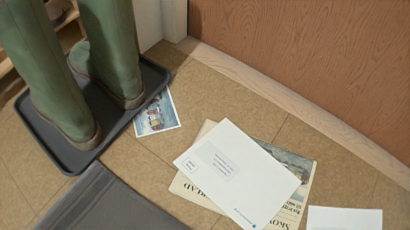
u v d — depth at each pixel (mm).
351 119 579
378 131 538
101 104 609
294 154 552
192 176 513
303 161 542
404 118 458
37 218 428
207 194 492
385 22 369
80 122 455
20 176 478
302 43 539
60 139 544
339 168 537
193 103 628
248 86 665
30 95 586
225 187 502
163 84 629
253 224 457
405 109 444
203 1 635
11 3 220
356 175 525
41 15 276
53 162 489
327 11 445
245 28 615
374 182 512
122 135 567
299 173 526
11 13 229
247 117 611
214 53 726
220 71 692
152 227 445
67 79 379
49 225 417
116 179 497
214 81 671
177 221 456
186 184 504
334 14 438
